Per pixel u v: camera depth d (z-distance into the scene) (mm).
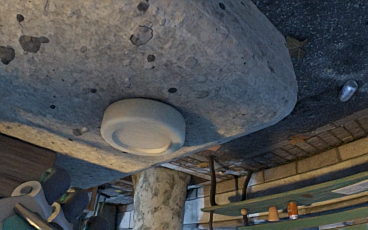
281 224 1772
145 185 2380
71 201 79
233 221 2349
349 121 1493
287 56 108
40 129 127
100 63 80
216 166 2295
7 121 122
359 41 931
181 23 69
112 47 74
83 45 73
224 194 2592
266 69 90
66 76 87
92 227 83
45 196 66
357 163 1641
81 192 83
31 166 140
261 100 97
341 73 1114
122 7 63
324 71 1114
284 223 1755
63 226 74
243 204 1635
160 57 77
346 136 1679
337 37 930
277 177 2162
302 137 1701
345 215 1428
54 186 69
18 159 137
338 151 1809
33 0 59
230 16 79
